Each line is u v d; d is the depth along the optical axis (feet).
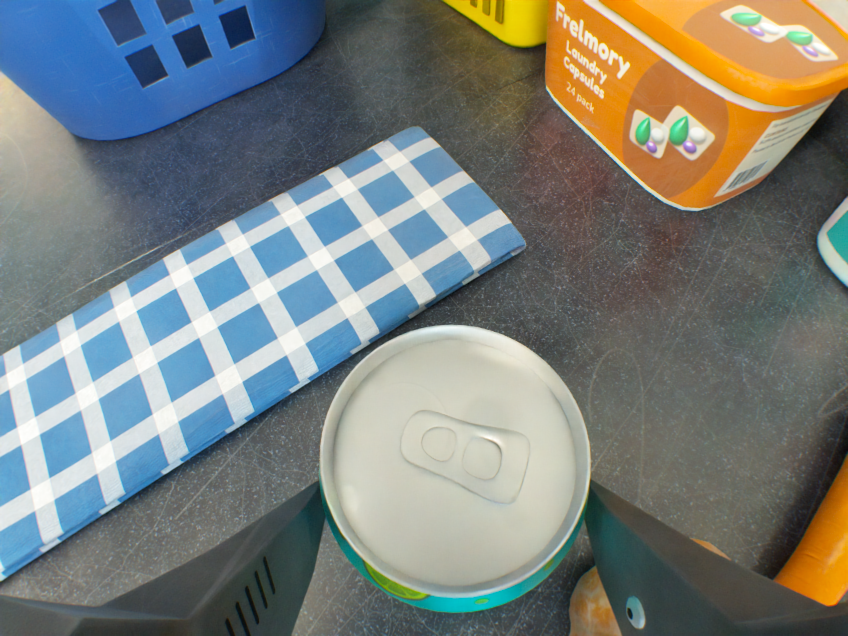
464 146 1.006
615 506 0.323
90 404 0.749
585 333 0.774
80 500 0.668
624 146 0.896
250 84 1.161
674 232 0.856
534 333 0.781
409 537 0.319
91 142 1.142
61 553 0.665
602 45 0.812
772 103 0.598
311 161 1.023
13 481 0.680
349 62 1.193
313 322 0.787
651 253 0.838
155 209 0.996
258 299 0.820
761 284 0.789
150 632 0.189
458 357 0.381
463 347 0.385
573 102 0.980
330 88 1.145
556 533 0.312
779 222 0.850
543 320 0.791
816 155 0.928
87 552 0.664
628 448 0.679
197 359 0.774
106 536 0.675
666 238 0.851
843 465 0.585
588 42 0.842
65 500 0.667
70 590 0.638
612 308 0.791
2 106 1.303
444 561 0.311
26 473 0.688
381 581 0.325
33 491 0.673
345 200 0.904
